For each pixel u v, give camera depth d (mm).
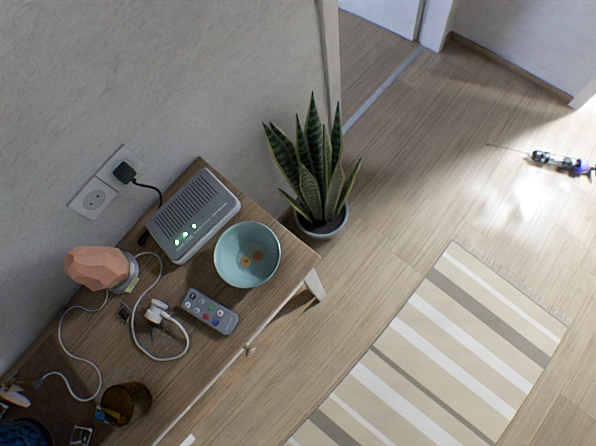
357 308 1376
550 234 1360
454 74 1738
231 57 687
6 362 659
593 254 1297
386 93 1743
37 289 621
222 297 664
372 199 1540
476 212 1449
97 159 575
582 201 1388
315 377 1296
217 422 1271
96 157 570
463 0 1578
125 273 662
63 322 686
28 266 571
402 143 1623
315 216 1300
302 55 880
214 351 626
